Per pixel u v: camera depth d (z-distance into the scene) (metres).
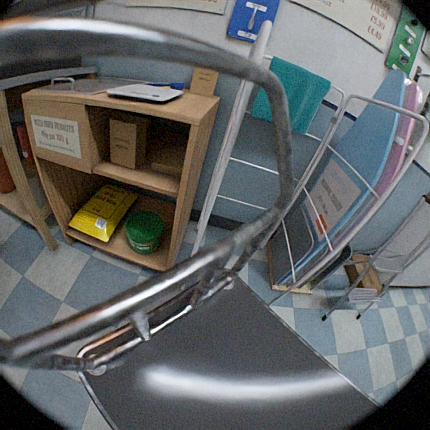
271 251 1.153
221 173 0.416
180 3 0.516
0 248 0.634
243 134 0.859
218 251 0.268
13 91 0.448
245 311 0.564
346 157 0.668
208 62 0.164
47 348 0.105
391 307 0.905
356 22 0.419
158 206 1.121
